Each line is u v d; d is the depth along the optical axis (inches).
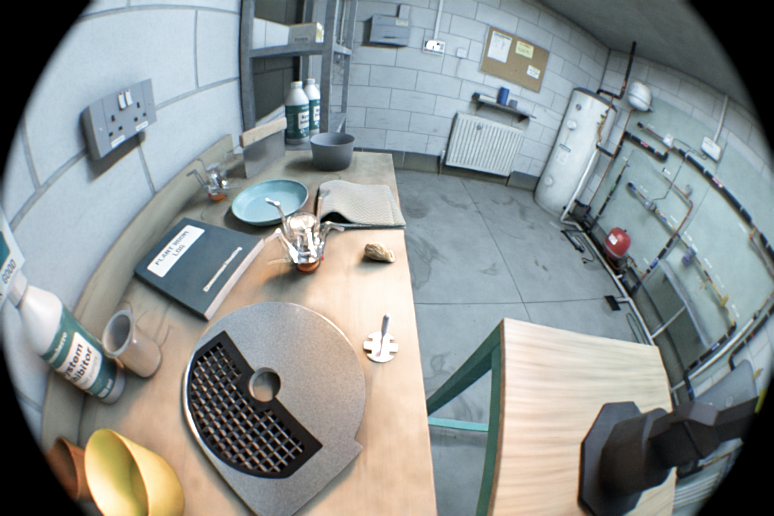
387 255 14.11
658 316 51.71
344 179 20.92
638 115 51.75
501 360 12.41
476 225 82.16
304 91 28.89
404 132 93.11
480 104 81.78
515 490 6.92
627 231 69.08
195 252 12.14
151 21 4.82
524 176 108.12
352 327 11.23
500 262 70.27
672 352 41.86
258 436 6.77
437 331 51.83
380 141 95.53
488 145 93.87
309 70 67.46
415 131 92.89
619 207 72.62
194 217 15.32
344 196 17.02
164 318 9.40
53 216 3.46
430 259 67.28
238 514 4.45
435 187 97.61
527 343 12.78
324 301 12.02
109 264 8.17
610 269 73.79
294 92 25.62
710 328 26.67
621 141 63.07
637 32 23.93
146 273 10.31
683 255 41.59
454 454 33.73
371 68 73.12
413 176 102.21
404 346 10.87
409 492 6.38
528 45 61.79
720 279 24.68
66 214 4.50
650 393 9.59
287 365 8.92
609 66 56.96
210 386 7.90
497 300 59.78
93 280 6.73
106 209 7.93
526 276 67.47
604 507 4.66
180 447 5.54
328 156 20.34
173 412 6.48
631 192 65.05
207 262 11.78
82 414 3.45
